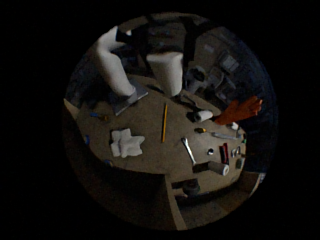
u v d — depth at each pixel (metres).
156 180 0.173
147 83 0.306
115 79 0.136
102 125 0.190
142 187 0.149
